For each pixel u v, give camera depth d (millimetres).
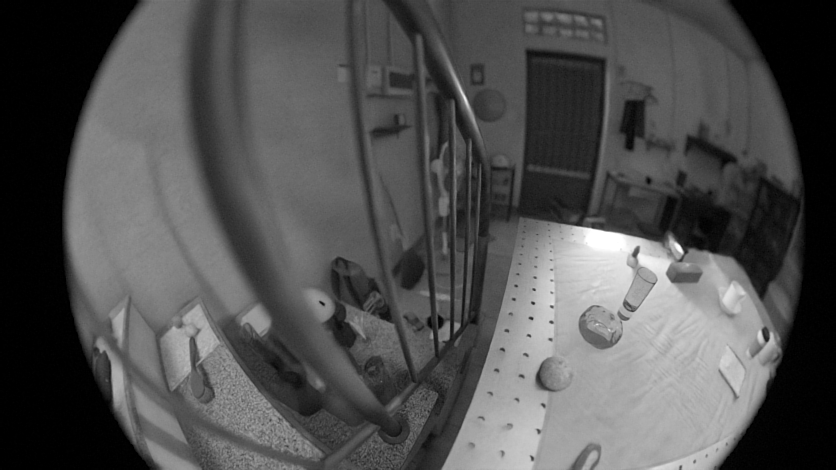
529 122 2467
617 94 1664
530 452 210
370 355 734
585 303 477
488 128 2561
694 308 335
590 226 1570
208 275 543
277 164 791
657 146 1671
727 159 899
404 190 1856
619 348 339
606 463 140
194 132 60
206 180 73
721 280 359
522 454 210
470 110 422
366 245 1497
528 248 719
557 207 2262
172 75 239
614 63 1502
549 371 315
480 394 323
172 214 391
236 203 87
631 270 551
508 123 2430
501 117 2429
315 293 865
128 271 208
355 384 204
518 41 1873
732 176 1018
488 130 2574
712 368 155
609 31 1314
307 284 1048
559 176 2618
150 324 266
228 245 92
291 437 213
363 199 1392
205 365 276
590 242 720
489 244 2333
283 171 828
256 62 538
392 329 846
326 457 175
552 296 518
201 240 513
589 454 161
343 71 978
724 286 328
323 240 1127
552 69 3640
